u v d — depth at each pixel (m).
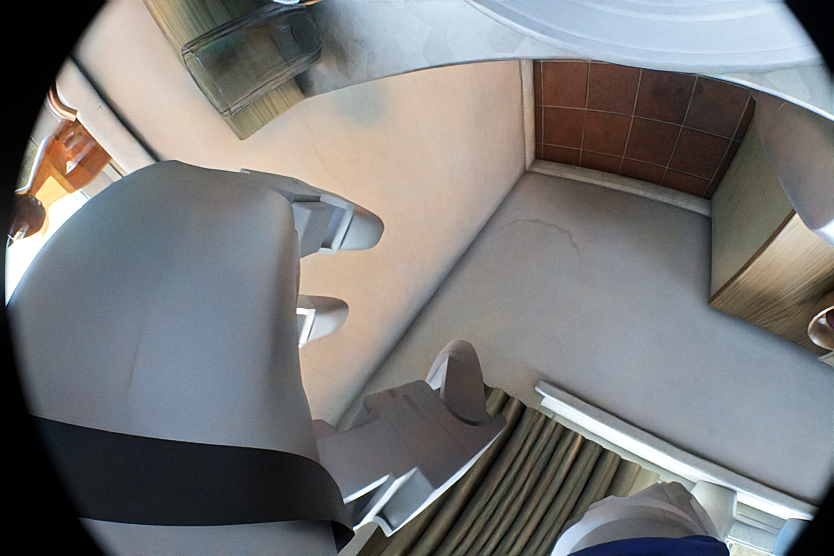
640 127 0.635
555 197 0.845
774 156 0.153
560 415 0.593
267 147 0.271
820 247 0.211
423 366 0.625
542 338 0.585
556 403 0.498
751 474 0.272
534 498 0.332
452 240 0.721
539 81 0.717
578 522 0.075
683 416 0.394
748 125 0.409
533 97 0.766
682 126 0.549
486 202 0.804
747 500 0.276
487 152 0.696
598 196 0.796
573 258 0.687
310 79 0.211
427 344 0.658
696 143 0.551
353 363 0.563
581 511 0.299
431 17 0.114
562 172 0.890
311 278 0.399
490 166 0.739
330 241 0.108
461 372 0.079
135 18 0.094
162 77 0.146
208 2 0.119
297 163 0.311
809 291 0.262
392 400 0.054
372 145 0.396
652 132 0.622
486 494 0.353
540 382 0.506
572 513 0.308
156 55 0.131
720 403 0.376
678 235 0.626
